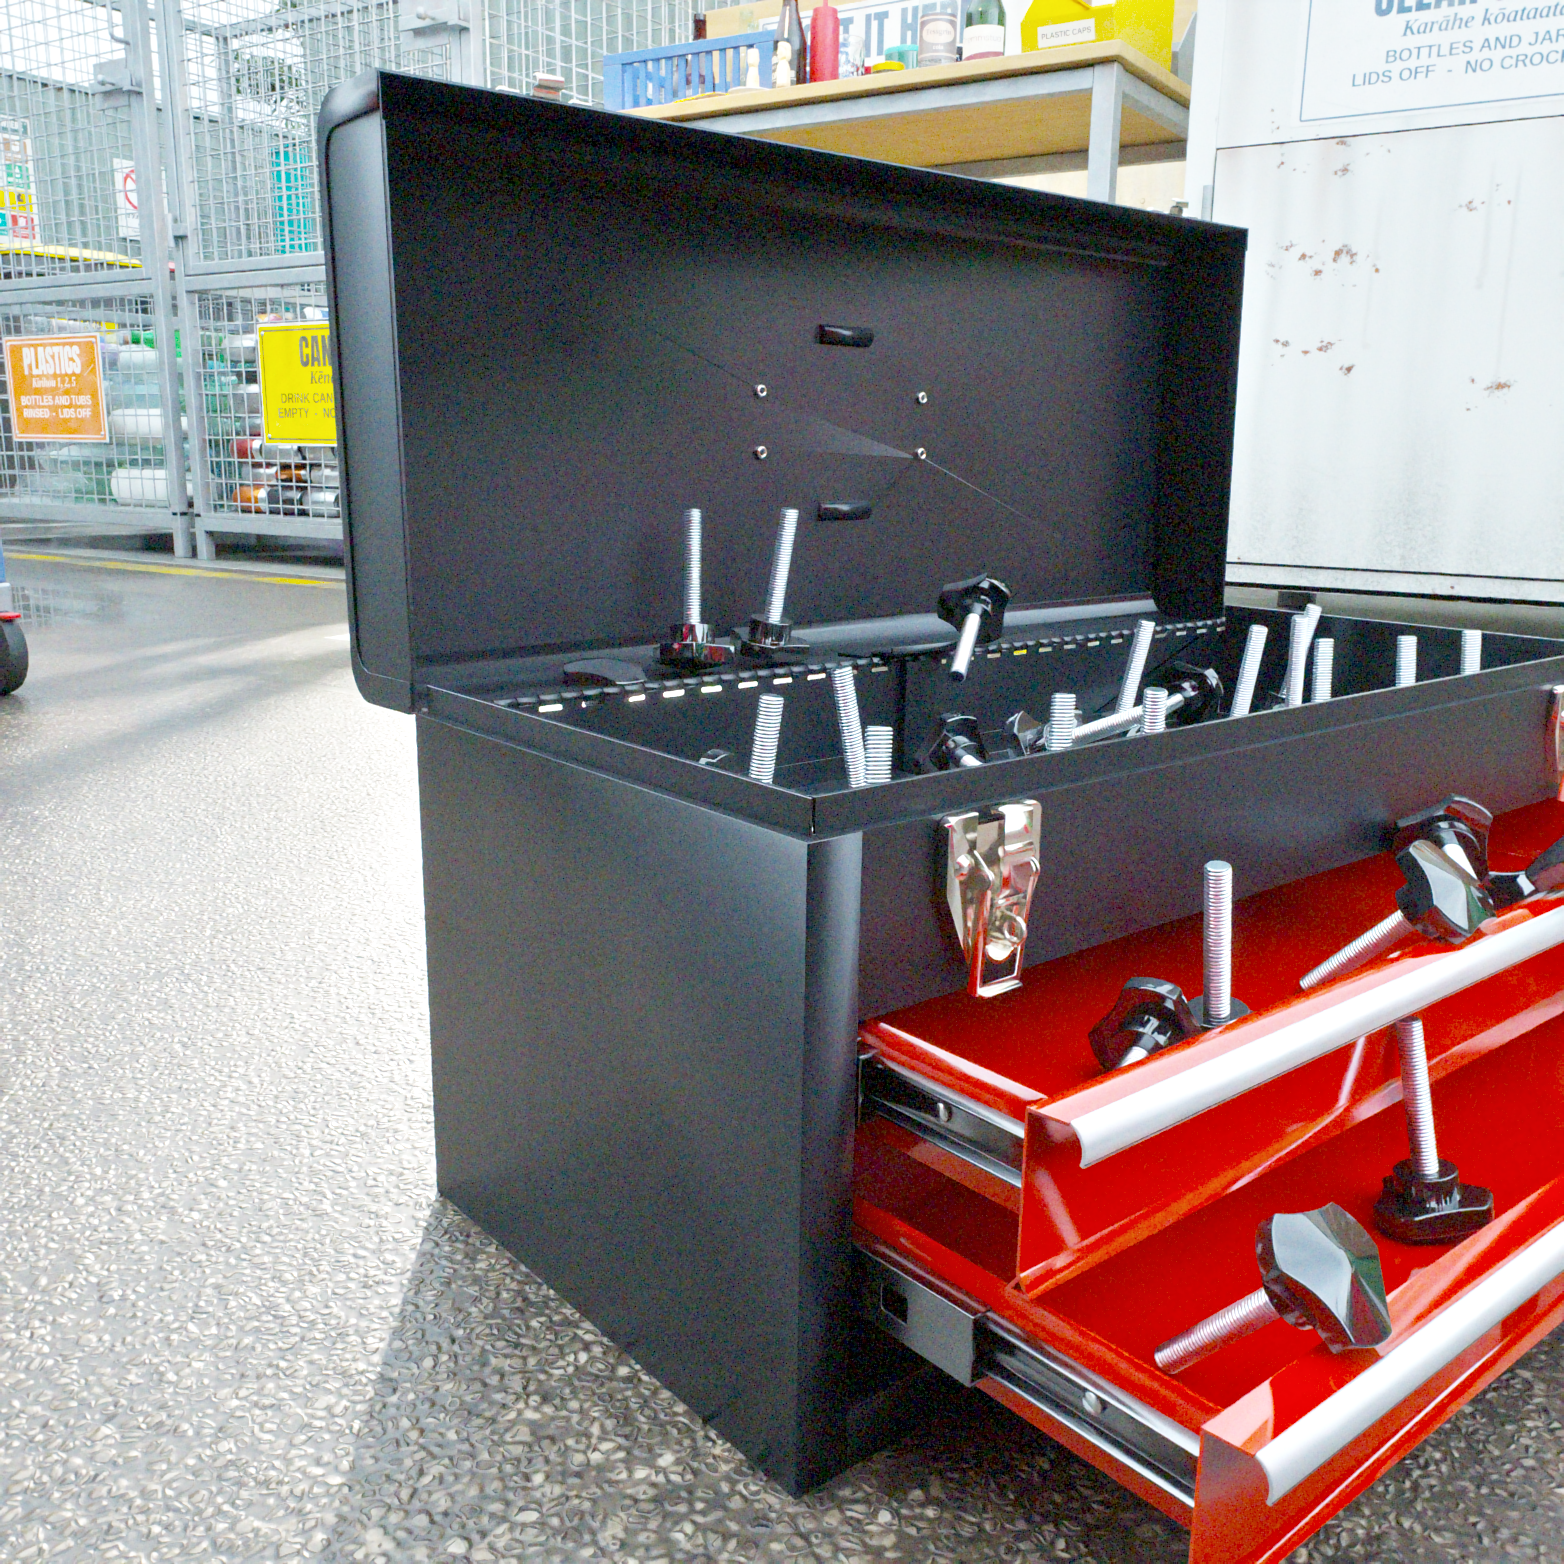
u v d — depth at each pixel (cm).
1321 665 62.9
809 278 66.8
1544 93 179.5
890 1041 39.2
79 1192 55.8
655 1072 42.6
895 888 38.1
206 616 235.6
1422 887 46.4
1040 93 216.2
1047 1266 36.0
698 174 61.6
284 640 208.9
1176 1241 45.5
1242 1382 38.6
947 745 63.3
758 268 64.8
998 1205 47.5
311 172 477.3
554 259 58.3
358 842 104.8
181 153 321.1
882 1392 41.6
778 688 62.6
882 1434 42.0
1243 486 207.8
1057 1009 49.4
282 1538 38.4
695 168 61.3
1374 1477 37.3
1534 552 189.1
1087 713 76.7
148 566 323.9
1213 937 43.1
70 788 119.6
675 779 40.5
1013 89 218.3
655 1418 43.3
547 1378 45.1
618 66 282.4
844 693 53.0
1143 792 44.5
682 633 61.1
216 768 127.6
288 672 180.4
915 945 39.1
